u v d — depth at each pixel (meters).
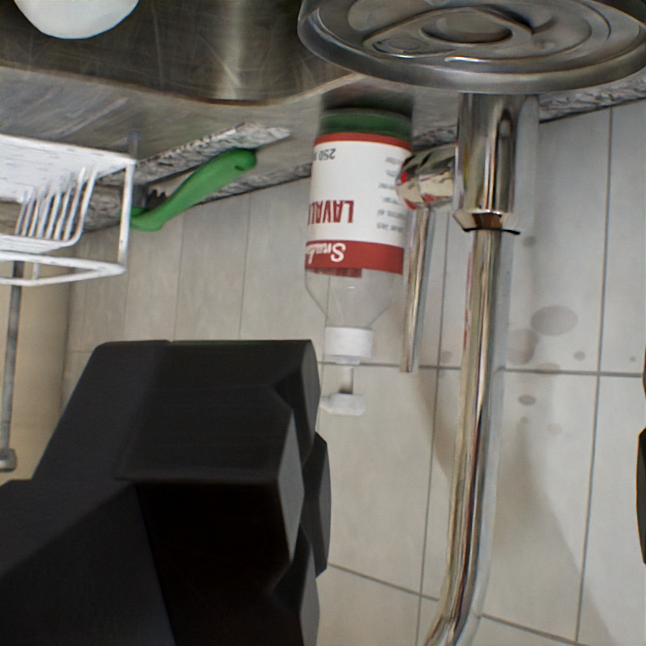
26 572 0.056
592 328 0.614
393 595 0.752
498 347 0.554
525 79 0.234
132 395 0.069
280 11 0.672
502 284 0.556
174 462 0.063
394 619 0.748
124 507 0.062
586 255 0.624
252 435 0.065
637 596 0.562
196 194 0.895
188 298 1.102
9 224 1.379
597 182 0.621
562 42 0.209
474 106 0.557
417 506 0.739
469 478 0.549
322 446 0.081
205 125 0.773
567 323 0.632
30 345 1.420
